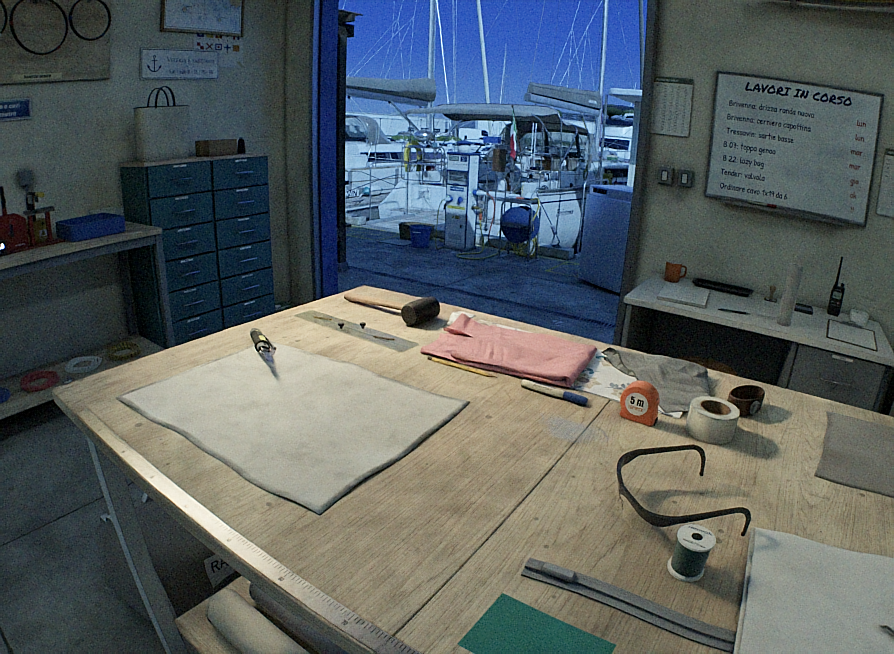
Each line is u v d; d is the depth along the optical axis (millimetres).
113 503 1030
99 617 1385
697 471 806
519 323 1437
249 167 3335
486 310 4459
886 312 2076
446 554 635
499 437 897
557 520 700
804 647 446
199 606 1333
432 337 1316
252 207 3438
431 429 908
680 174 2453
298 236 4135
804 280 2281
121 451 780
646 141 2482
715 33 2181
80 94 2554
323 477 767
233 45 3323
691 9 2203
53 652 1212
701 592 566
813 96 2003
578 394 1055
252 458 798
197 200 3077
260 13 3413
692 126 2386
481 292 4947
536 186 8767
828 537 634
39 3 2162
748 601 525
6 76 2144
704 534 591
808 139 2077
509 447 869
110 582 1343
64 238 2416
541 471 807
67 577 1508
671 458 843
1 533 1620
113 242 2458
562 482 781
